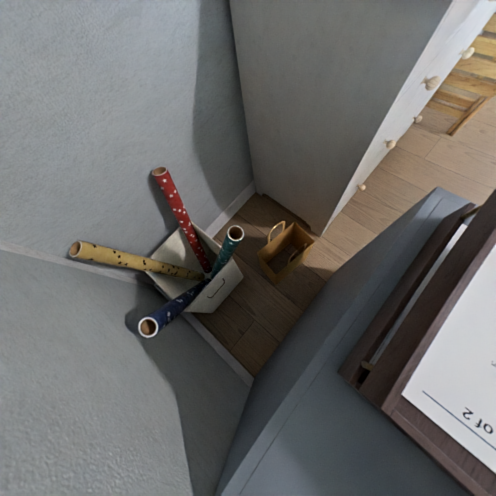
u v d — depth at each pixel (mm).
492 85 1004
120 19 410
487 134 1216
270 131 757
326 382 319
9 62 350
